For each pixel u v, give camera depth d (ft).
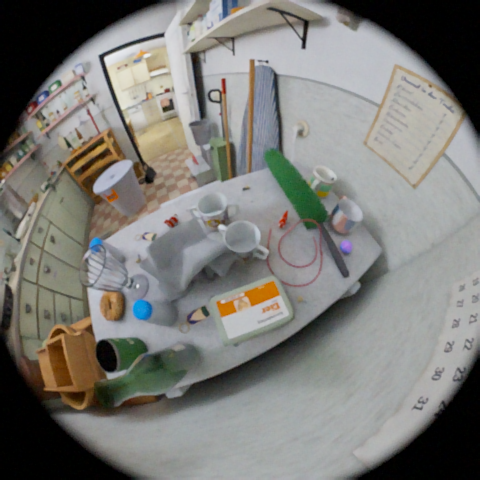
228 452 0.269
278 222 1.407
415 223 0.906
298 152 2.025
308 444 0.210
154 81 7.768
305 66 0.923
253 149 2.741
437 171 0.495
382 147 0.899
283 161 1.505
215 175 4.923
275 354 1.570
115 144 4.797
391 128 0.699
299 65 0.963
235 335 0.771
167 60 6.011
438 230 0.665
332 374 0.610
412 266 0.940
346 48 0.410
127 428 0.430
